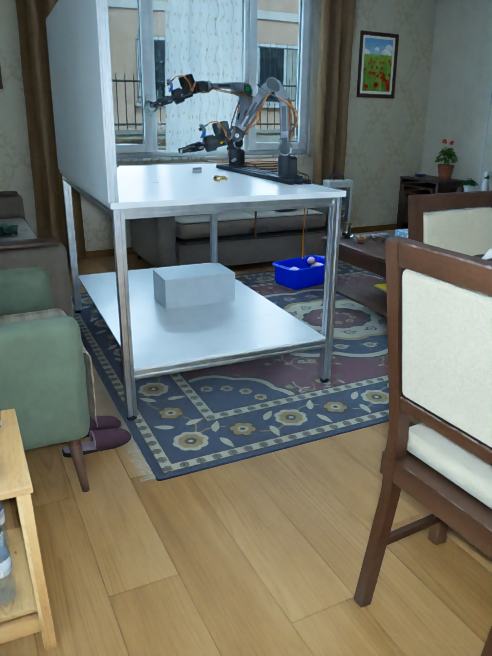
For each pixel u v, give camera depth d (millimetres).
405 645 1316
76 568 1540
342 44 5227
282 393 2535
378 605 1430
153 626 1364
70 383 1684
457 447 1250
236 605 1430
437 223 1765
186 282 2893
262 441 2160
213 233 3717
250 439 2172
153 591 1469
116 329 2621
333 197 2334
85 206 4732
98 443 2078
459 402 1062
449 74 5592
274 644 1320
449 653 1294
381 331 3276
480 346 975
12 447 1269
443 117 5756
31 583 1337
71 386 1689
